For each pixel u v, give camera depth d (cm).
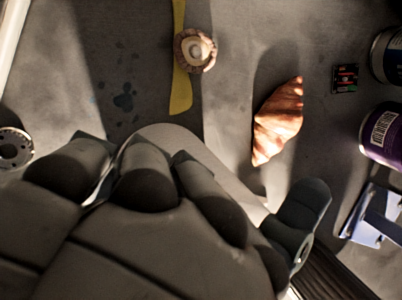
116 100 41.4
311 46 46.8
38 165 7.2
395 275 67.0
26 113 38.9
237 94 45.7
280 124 44.4
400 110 48.7
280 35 45.0
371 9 47.8
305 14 45.2
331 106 50.7
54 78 38.7
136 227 7.0
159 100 42.9
